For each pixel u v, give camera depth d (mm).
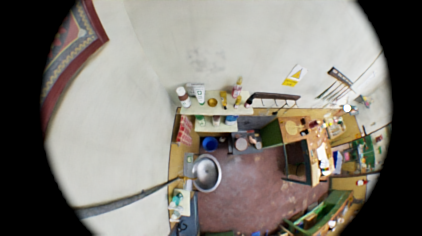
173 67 344
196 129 730
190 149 979
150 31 193
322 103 577
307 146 857
